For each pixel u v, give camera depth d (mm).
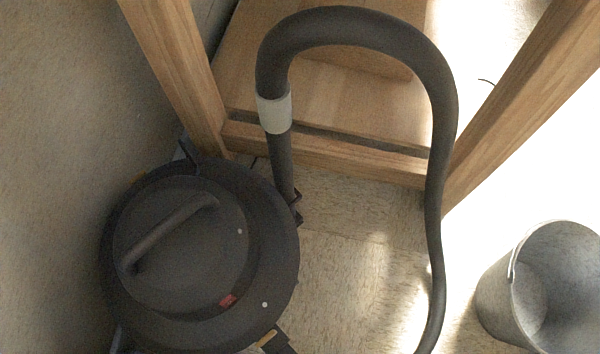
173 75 632
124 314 554
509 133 563
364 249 926
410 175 821
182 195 529
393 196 976
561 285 818
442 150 539
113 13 552
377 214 959
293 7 958
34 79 425
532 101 481
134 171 737
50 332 534
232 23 939
